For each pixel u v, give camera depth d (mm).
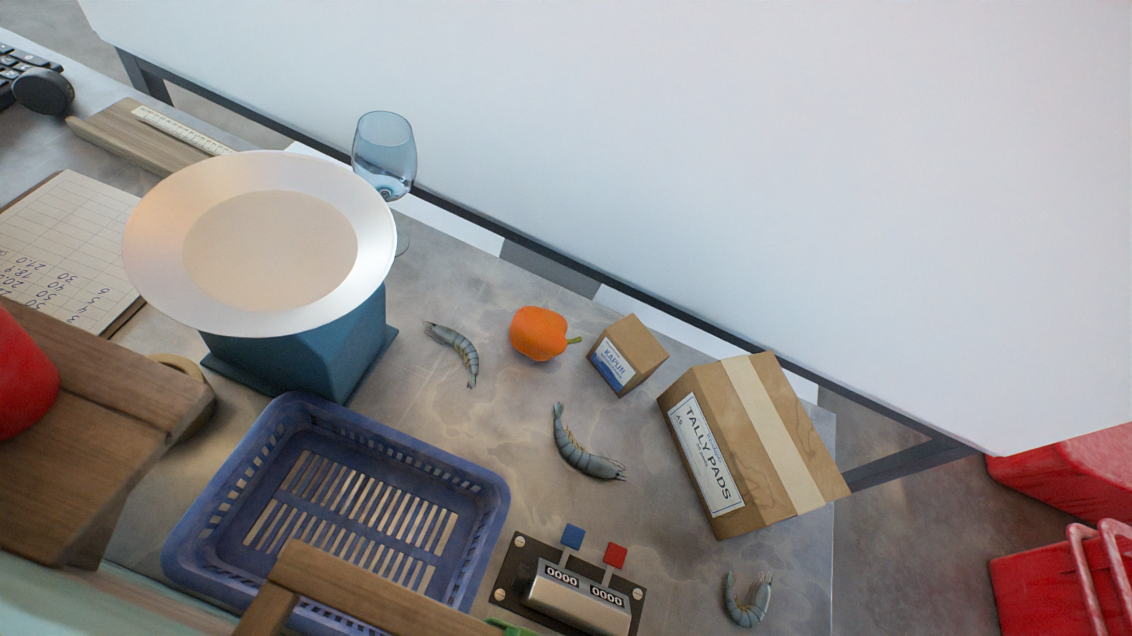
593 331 850
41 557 294
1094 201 614
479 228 1664
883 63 575
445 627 353
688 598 669
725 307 951
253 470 592
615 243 920
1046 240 666
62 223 696
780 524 759
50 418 329
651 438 776
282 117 955
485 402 734
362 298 489
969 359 854
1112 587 1442
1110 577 1455
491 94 772
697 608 665
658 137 735
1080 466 1708
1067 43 514
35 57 811
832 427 881
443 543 624
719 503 697
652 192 811
